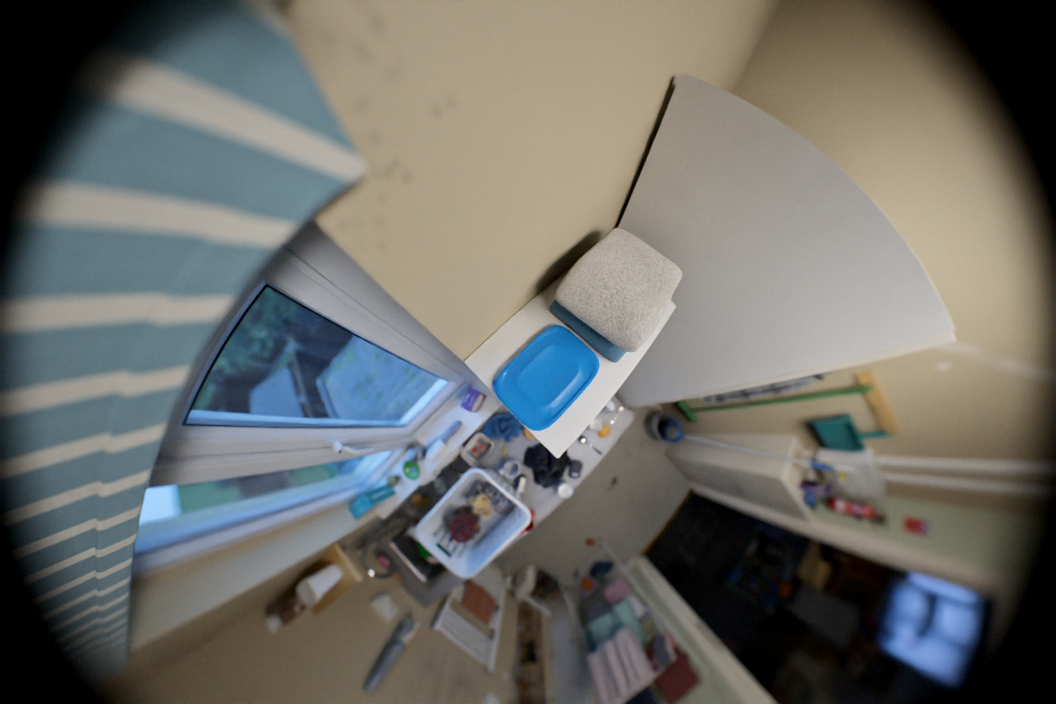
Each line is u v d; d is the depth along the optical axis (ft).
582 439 3.335
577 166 0.561
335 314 0.701
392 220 0.326
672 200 0.812
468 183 0.383
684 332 1.457
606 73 0.269
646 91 0.371
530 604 4.109
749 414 2.932
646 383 2.518
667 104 0.471
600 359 1.122
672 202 0.821
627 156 0.673
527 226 0.677
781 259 0.545
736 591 3.894
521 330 1.173
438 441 2.426
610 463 5.870
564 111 0.338
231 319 0.327
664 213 0.910
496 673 1.798
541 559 5.035
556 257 1.045
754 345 0.953
